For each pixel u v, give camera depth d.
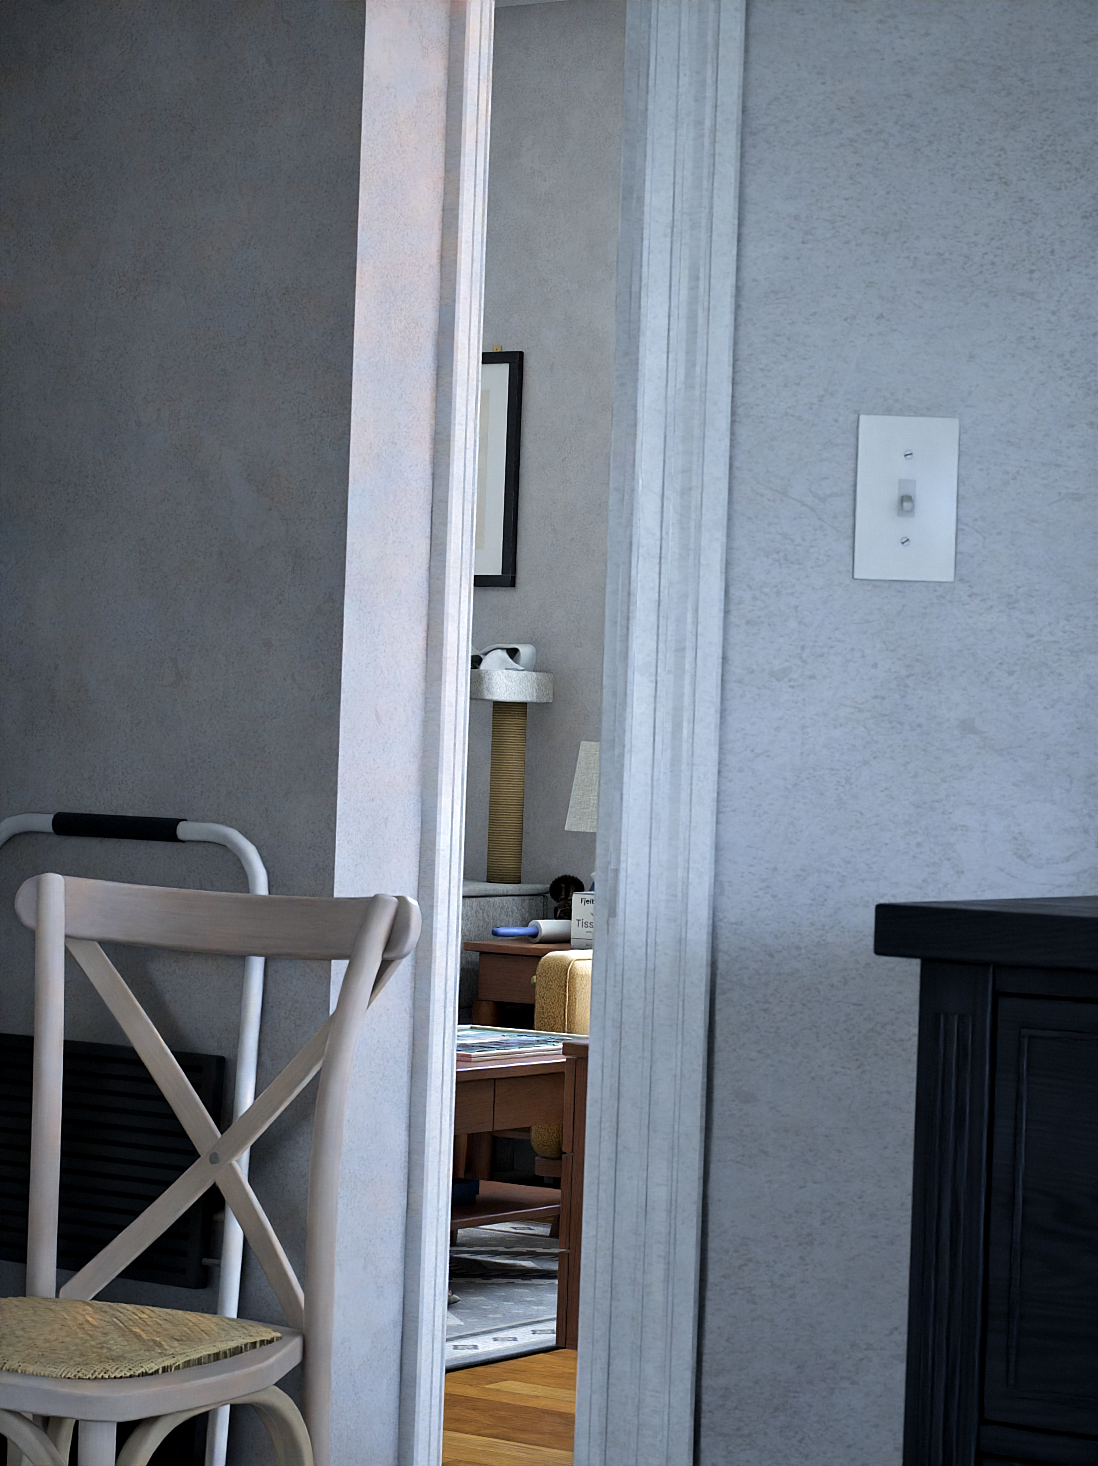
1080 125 2.536
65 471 4.122
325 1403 3.604
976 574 2.537
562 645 8.573
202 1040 3.992
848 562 2.539
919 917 2.048
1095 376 2.536
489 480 8.687
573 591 8.558
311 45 3.933
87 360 4.107
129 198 4.076
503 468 8.664
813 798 2.539
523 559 8.641
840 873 2.539
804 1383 2.539
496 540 8.672
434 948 4.003
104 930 3.818
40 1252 3.756
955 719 2.537
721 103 2.515
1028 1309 2.026
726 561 2.540
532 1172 8.497
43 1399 3.274
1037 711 2.536
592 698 8.522
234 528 3.981
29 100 4.165
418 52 3.970
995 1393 2.037
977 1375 2.041
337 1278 3.918
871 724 2.538
